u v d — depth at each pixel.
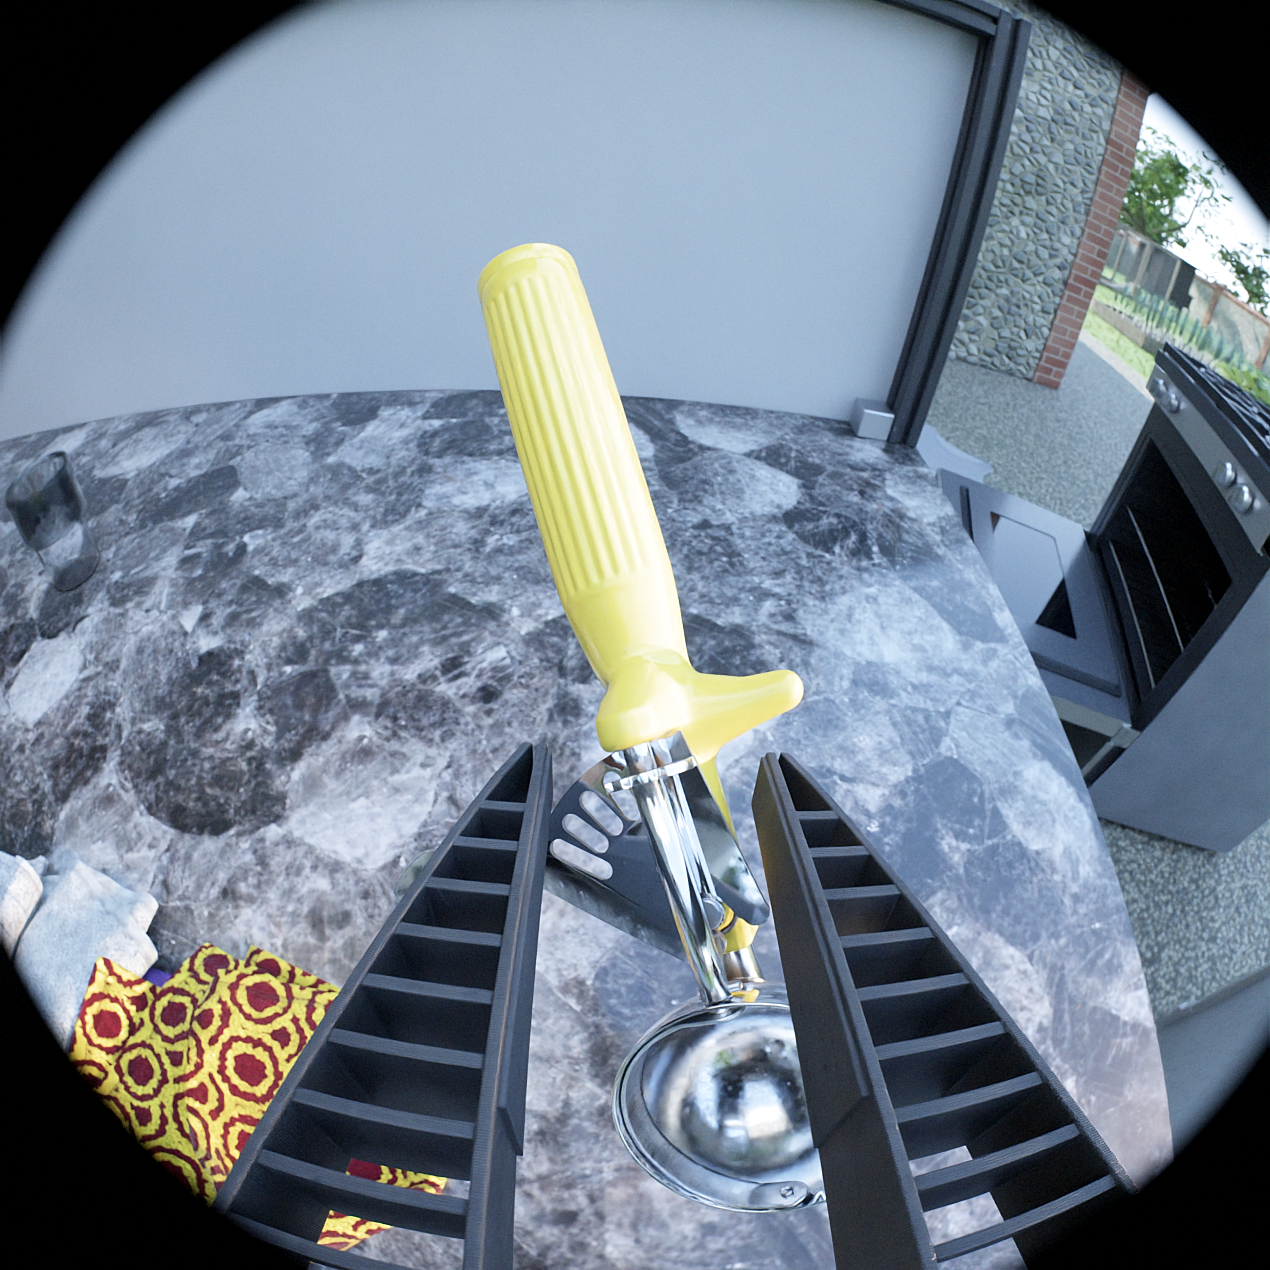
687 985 0.298
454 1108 0.068
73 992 0.174
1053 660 1.138
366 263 0.564
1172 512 1.350
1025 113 2.152
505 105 0.455
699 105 0.468
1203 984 0.956
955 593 0.539
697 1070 0.124
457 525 0.523
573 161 0.509
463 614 0.455
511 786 0.119
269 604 0.438
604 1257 0.190
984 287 2.988
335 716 0.381
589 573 0.128
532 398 0.135
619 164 0.514
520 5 0.371
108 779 0.311
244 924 0.277
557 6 0.376
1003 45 0.353
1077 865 0.359
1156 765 1.095
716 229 0.570
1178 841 1.243
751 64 0.432
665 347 0.671
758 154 0.507
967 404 2.863
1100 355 4.646
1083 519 2.267
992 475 2.363
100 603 0.412
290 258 0.541
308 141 0.444
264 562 0.469
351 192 0.500
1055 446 2.738
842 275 0.605
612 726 0.109
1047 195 2.499
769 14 0.387
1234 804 1.069
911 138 0.480
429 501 0.542
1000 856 0.363
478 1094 0.065
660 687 0.119
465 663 0.425
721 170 0.521
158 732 0.345
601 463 0.131
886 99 0.450
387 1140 0.054
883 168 0.510
